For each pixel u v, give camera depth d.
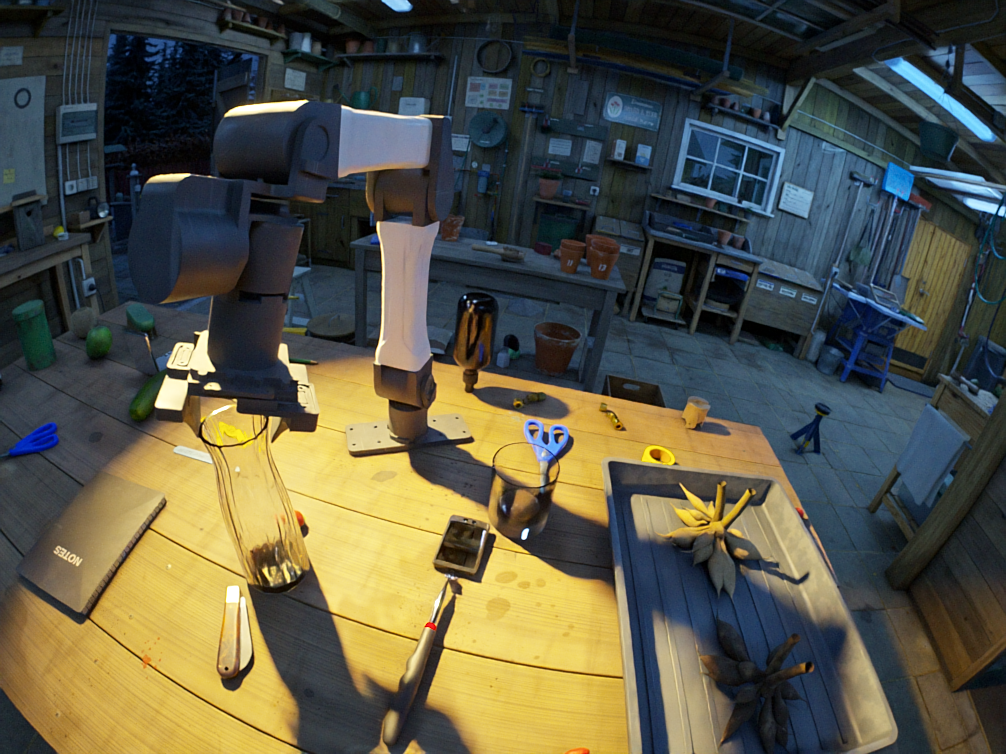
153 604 0.325
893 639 1.113
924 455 1.442
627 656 0.349
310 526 0.485
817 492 1.962
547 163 3.817
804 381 3.360
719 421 0.874
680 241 3.469
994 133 1.637
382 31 3.409
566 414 0.813
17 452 0.398
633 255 3.701
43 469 0.406
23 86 0.888
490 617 0.423
